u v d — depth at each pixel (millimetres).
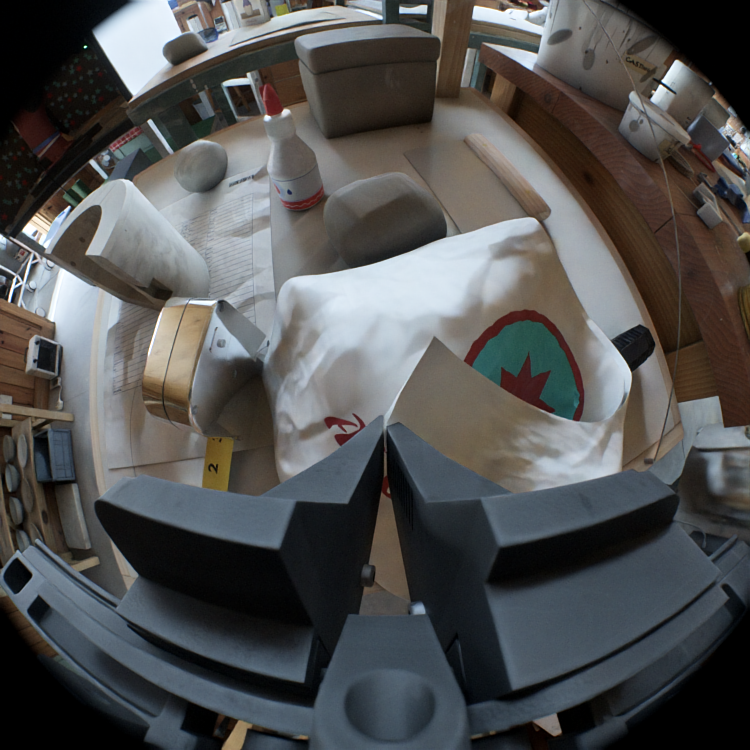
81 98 494
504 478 125
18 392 767
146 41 322
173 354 127
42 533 537
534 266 143
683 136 101
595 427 126
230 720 453
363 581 53
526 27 256
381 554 143
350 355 122
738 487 335
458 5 138
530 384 162
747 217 139
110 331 228
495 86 316
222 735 350
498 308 136
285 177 198
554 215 240
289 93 1271
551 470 124
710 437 575
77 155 454
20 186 435
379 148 267
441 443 112
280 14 668
